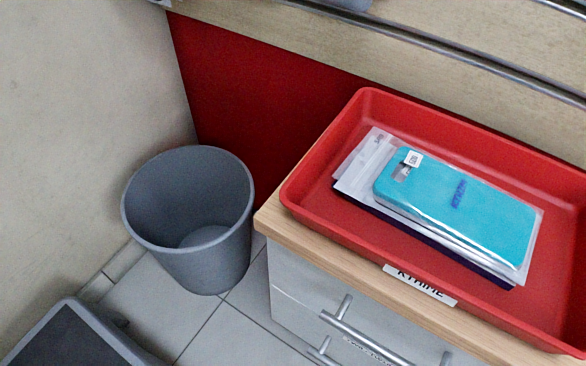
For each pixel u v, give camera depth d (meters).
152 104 0.711
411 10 0.367
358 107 0.434
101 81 0.582
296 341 0.777
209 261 0.658
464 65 0.374
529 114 0.366
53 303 0.709
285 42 0.498
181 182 0.804
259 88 0.630
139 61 0.632
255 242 0.932
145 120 0.715
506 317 0.258
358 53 0.443
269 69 0.582
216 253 0.643
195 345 0.772
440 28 0.362
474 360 0.351
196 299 0.838
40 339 0.547
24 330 0.664
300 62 0.534
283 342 0.778
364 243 0.300
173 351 0.763
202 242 0.928
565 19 0.283
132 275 0.875
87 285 0.774
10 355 0.529
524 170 0.380
